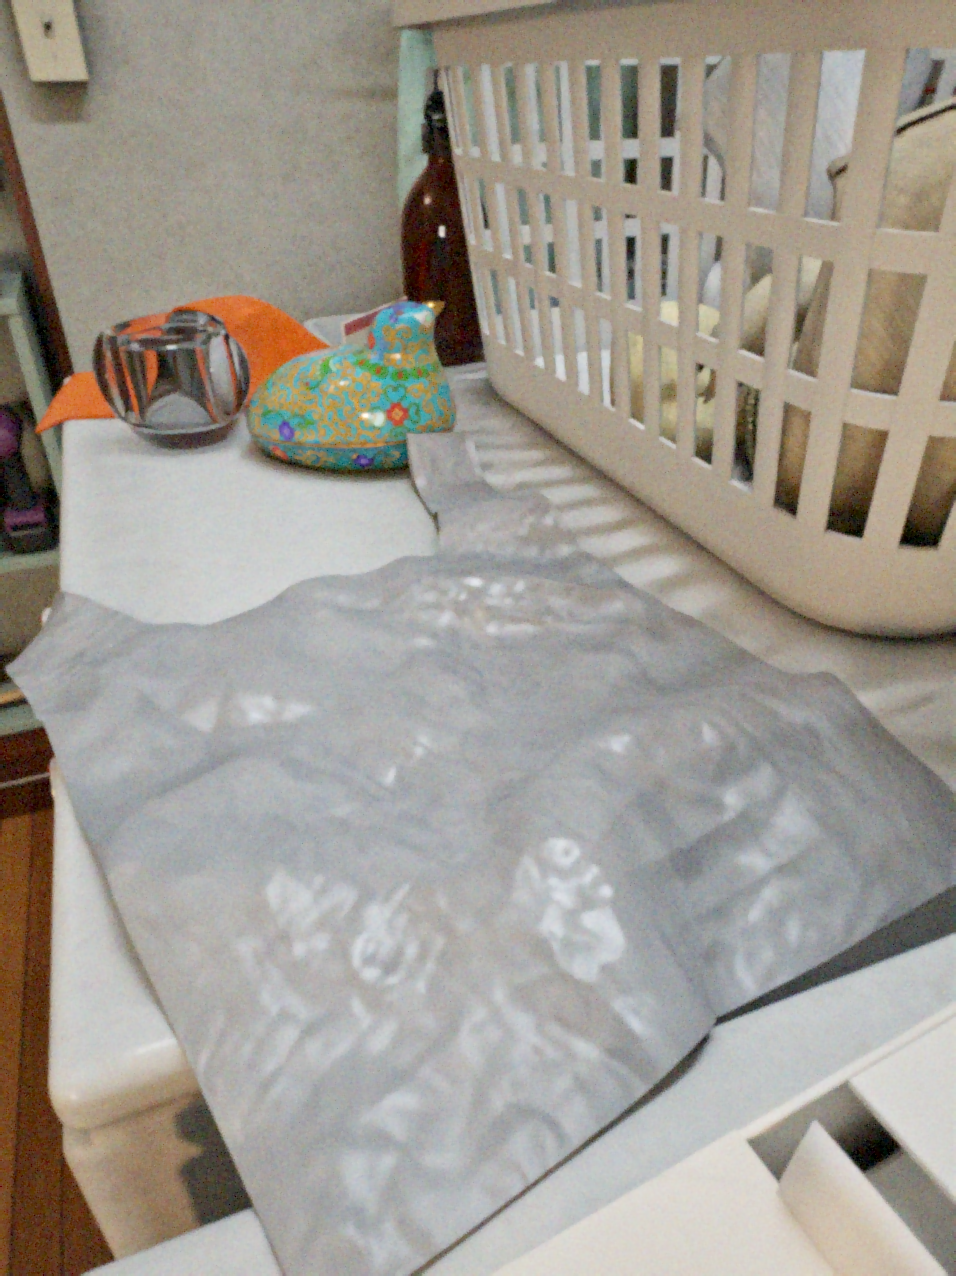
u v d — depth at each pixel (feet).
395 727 1.078
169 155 4.214
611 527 1.612
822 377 1.095
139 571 1.488
